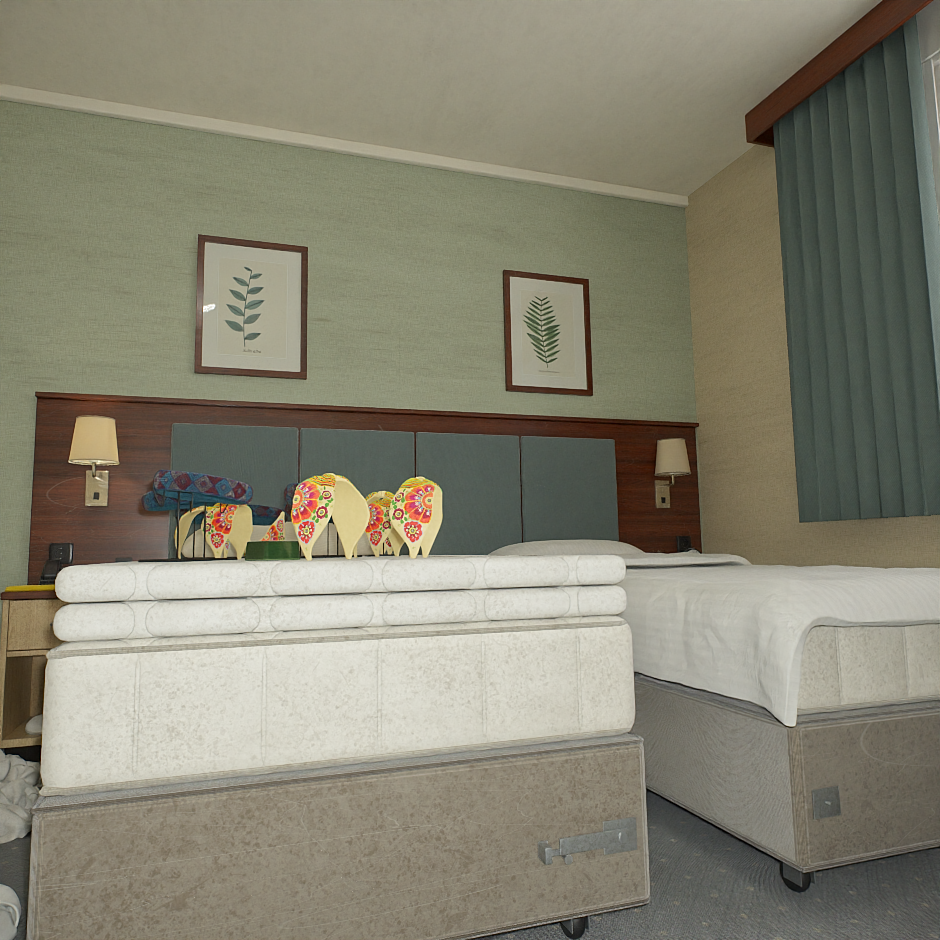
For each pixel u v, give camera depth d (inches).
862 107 106.78
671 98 120.76
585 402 142.11
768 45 108.37
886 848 52.33
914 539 102.50
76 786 37.12
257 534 99.95
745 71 114.21
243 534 71.63
